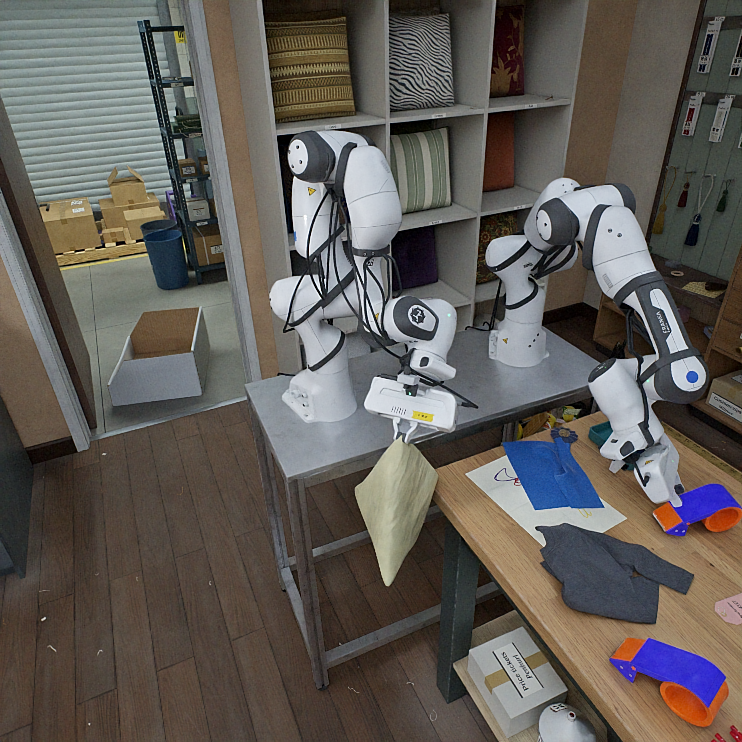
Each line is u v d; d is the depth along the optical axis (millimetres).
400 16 2388
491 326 1938
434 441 1472
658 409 3046
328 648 1939
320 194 1274
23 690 1849
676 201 3088
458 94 2640
